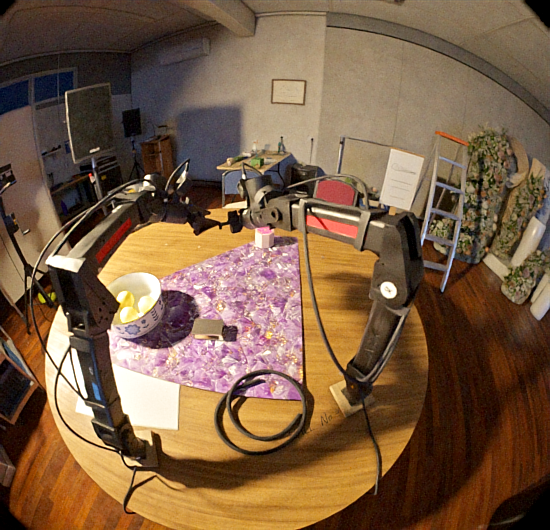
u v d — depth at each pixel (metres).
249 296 0.759
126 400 0.419
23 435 0.426
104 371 0.264
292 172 3.170
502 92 1.357
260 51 2.470
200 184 3.951
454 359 1.200
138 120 3.236
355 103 2.613
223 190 2.040
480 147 1.575
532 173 1.306
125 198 0.376
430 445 0.736
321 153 3.249
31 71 0.956
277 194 0.462
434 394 1.013
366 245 0.289
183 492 0.262
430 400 0.985
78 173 2.867
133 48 2.525
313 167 3.205
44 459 0.398
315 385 0.510
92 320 0.246
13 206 1.000
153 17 1.573
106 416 0.244
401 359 0.558
